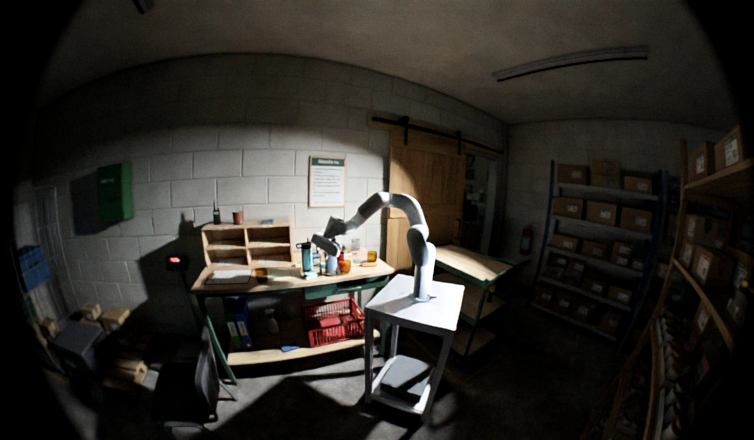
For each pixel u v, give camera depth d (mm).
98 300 654
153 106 883
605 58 627
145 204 1011
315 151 1701
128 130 783
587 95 1279
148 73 745
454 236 2596
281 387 1185
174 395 470
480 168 9232
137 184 941
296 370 1399
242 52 1177
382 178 2051
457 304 1038
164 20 420
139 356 708
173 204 1164
